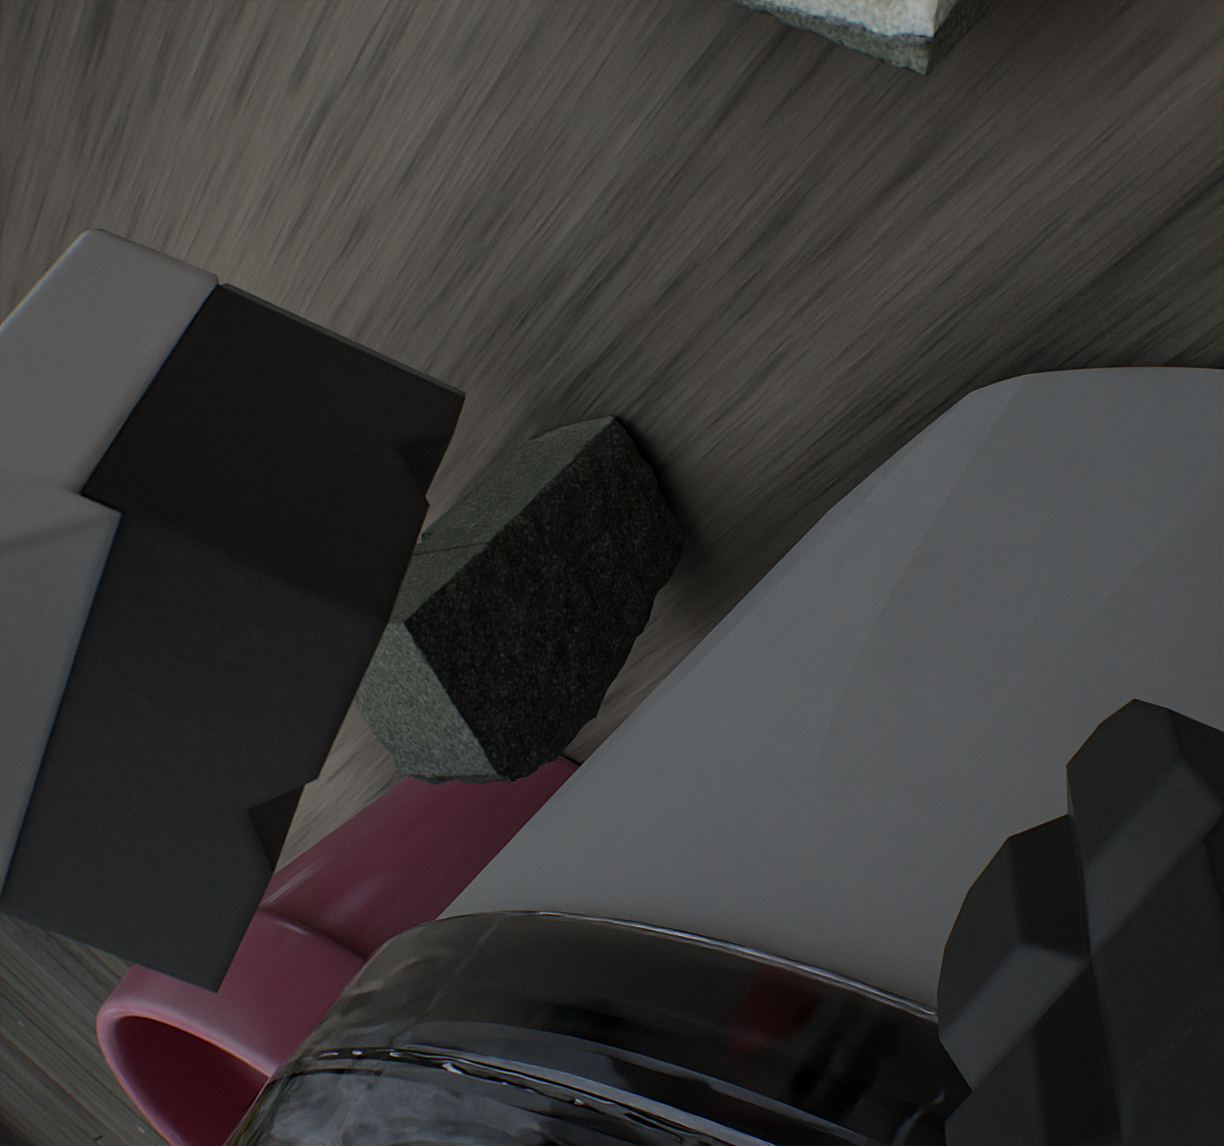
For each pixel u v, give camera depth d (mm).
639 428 372
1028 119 272
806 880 199
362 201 373
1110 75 259
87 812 54
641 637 421
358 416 57
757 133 304
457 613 333
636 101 314
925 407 324
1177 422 263
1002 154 279
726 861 206
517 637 342
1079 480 257
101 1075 4748
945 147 284
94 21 382
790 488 359
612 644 361
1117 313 287
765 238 319
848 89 287
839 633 243
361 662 50
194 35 367
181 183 404
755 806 214
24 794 53
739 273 328
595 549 360
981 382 313
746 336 338
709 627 404
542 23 313
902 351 318
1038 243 286
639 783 235
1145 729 67
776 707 233
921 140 286
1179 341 283
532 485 358
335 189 375
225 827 54
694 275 335
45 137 422
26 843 55
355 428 56
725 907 199
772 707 233
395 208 369
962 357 312
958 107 278
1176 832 63
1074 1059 63
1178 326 282
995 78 270
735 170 312
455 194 356
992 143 279
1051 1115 62
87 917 57
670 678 289
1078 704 213
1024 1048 65
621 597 363
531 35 317
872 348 322
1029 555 243
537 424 390
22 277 471
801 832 206
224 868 55
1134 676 215
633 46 306
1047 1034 65
